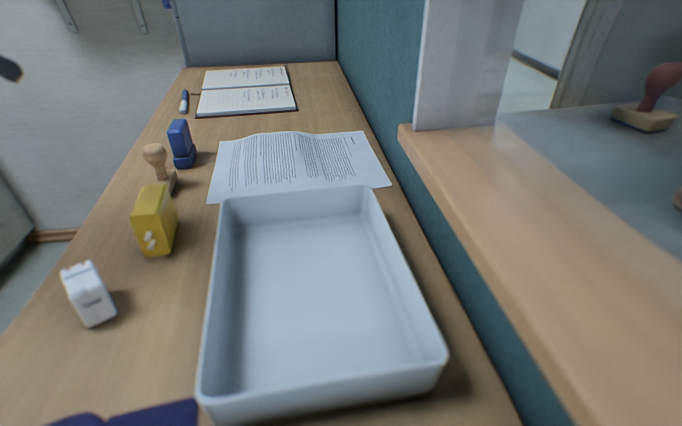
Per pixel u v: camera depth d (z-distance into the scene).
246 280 0.443
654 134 0.559
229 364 0.358
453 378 0.346
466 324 0.392
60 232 1.958
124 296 0.432
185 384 0.347
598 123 0.597
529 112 0.640
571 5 3.569
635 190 0.448
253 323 0.394
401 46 0.557
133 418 0.322
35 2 1.456
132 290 0.439
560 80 1.965
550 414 0.288
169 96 0.950
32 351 0.380
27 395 0.347
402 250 0.484
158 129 0.794
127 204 0.577
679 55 1.886
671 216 0.408
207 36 1.123
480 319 0.384
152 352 0.374
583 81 1.866
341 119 0.827
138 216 0.449
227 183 0.617
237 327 0.390
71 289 0.374
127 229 0.529
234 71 1.060
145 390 0.343
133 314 0.411
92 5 1.467
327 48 1.181
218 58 1.158
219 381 0.339
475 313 0.393
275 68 1.080
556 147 0.538
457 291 0.433
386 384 0.307
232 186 0.610
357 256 0.472
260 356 0.363
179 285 0.443
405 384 0.312
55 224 1.940
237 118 0.837
